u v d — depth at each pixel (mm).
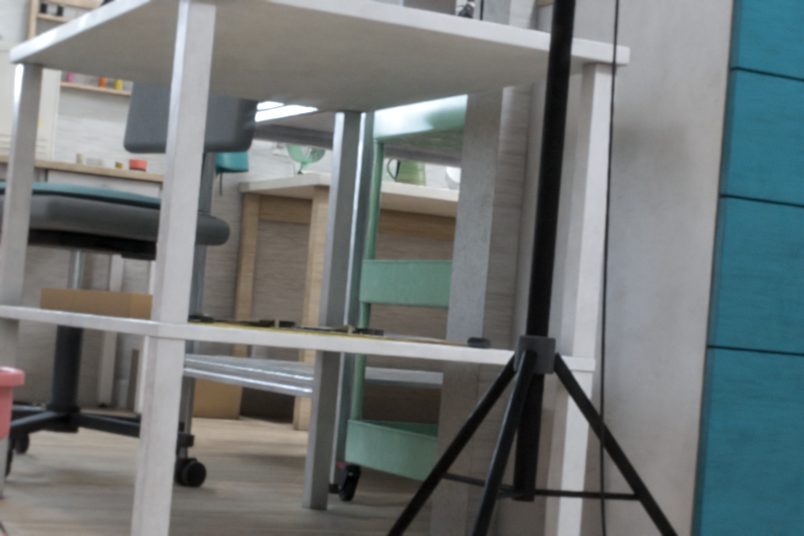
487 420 2690
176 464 3254
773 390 2273
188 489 3220
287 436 4949
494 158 2703
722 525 2236
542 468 2582
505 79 2560
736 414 2246
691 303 2282
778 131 2275
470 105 2793
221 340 2088
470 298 2731
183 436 3250
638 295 2396
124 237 3375
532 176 2691
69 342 3370
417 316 6186
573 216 2347
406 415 6159
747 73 2251
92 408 5484
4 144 5162
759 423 2263
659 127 2389
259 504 3062
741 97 2247
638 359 2381
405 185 5370
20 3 5536
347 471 3229
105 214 3169
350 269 3387
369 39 2311
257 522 2790
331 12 2142
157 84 2957
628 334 2409
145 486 2048
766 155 2266
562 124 1858
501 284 2700
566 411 2316
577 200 2342
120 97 5687
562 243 2591
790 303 2285
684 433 2269
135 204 3294
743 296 2250
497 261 2696
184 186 2068
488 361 2256
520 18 2713
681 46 2359
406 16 2188
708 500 2226
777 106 2274
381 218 6065
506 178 2703
